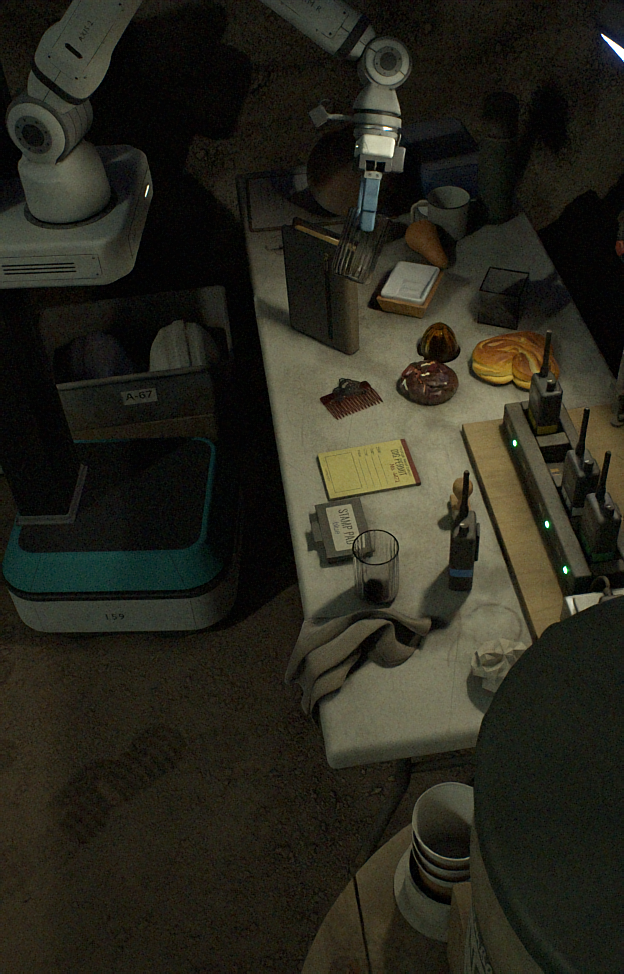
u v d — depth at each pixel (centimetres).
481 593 149.6
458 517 144.4
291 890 194.8
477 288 202.5
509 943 62.0
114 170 188.7
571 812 61.1
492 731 65.7
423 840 117.5
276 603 243.2
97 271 175.4
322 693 137.8
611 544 141.8
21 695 228.5
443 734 133.9
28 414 205.8
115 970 185.8
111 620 229.3
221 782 211.3
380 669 141.3
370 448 171.1
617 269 275.2
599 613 71.7
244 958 186.3
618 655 68.8
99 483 235.9
